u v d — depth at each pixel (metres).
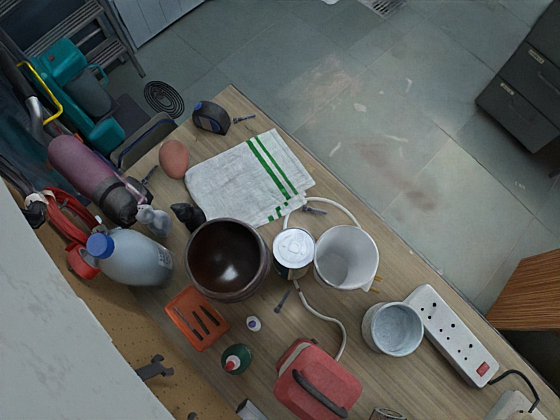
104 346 0.153
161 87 1.759
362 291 0.631
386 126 1.673
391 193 1.576
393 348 0.579
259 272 0.487
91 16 1.300
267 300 0.629
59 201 0.564
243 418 0.531
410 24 1.862
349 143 1.649
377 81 1.748
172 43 1.842
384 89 1.733
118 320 0.451
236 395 0.583
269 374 0.593
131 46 1.777
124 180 0.635
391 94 1.725
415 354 0.596
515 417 0.509
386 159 1.624
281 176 0.689
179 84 1.761
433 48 1.811
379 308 0.545
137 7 1.613
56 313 0.138
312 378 0.399
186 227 0.624
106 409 0.114
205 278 0.574
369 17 1.876
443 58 1.792
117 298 0.514
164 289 0.637
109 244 0.416
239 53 1.810
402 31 1.846
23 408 0.080
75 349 0.129
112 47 1.529
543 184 1.578
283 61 1.790
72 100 1.250
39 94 1.544
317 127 1.675
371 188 1.585
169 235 0.666
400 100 1.714
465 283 1.455
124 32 1.670
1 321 0.100
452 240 1.510
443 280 0.633
